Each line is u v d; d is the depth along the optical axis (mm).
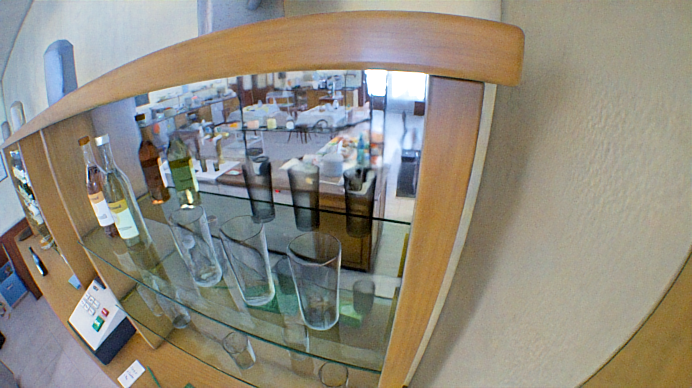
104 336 798
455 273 480
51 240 1444
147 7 375
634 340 52
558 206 144
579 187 119
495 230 283
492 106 328
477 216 382
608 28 69
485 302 268
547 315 132
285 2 331
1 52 549
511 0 211
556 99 147
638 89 60
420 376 583
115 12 393
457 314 390
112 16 400
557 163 149
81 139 457
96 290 958
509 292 207
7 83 894
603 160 95
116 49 449
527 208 199
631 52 58
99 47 458
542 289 148
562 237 134
